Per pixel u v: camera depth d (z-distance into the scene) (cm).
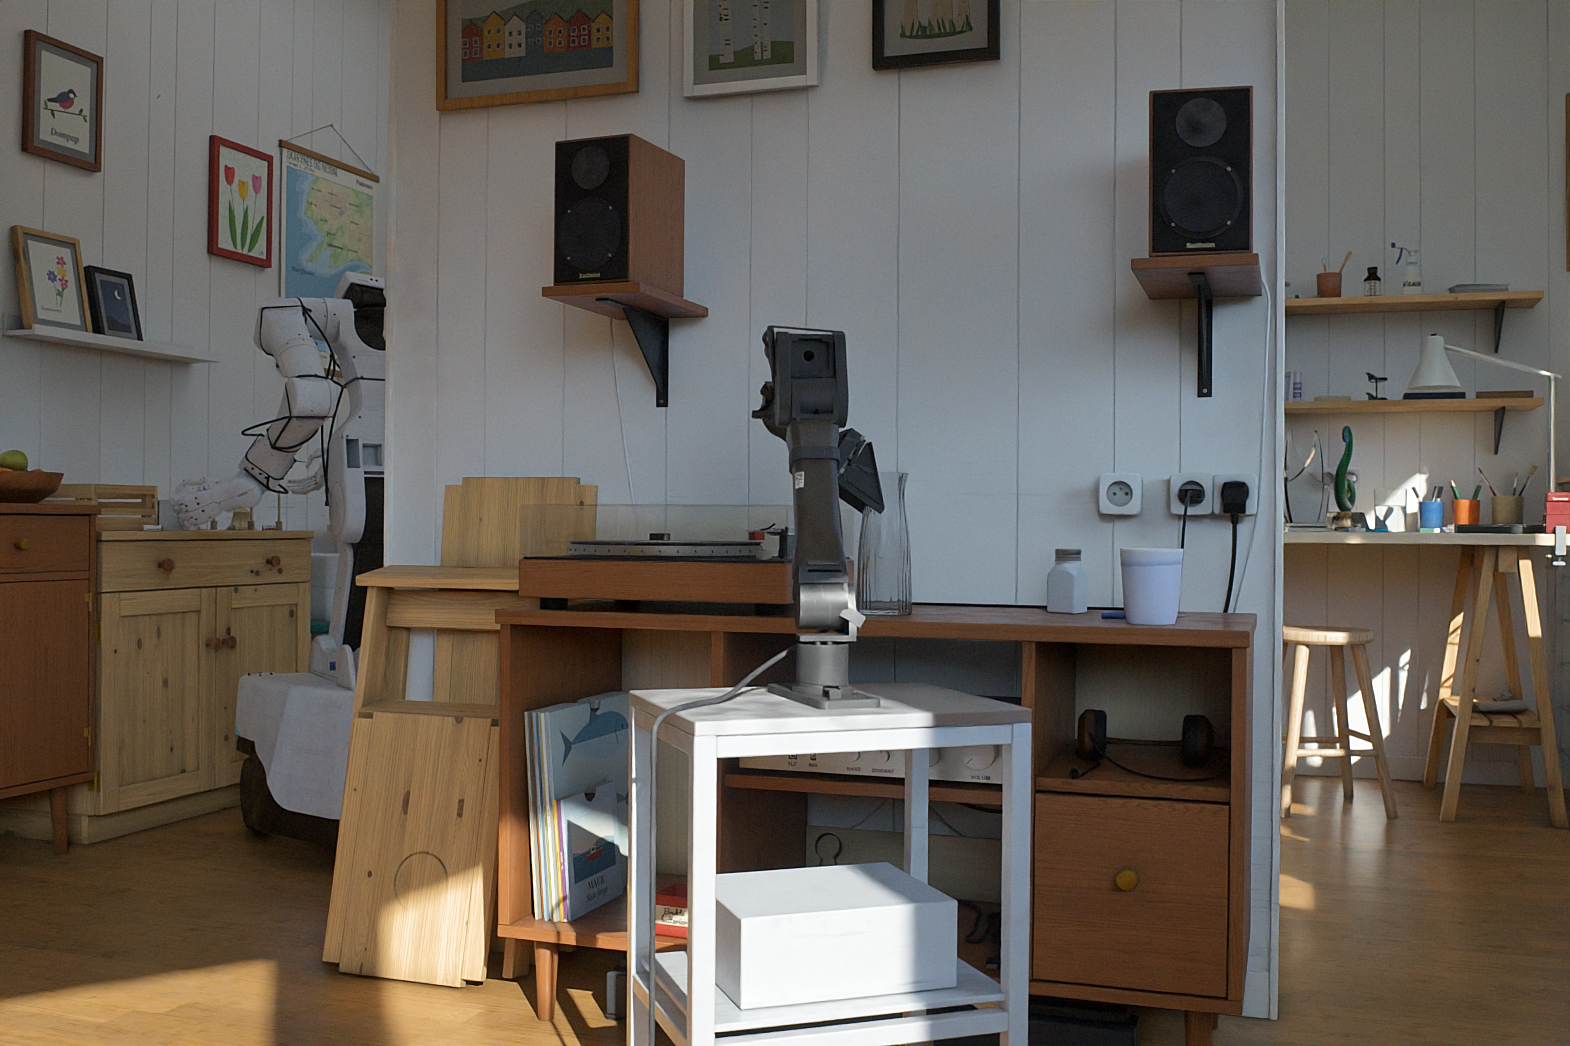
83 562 329.2
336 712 320.4
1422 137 441.2
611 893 236.1
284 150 453.9
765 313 252.7
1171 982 189.4
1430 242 440.4
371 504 341.1
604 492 262.1
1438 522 430.0
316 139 470.0
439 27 269.9
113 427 389.3
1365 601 445.8
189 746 364.2
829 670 172.3
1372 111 445.8
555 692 234.0
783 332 186.5
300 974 243.6
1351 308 437.2
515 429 267.8
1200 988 188.3
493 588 252.4
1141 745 225.1
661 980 171.9
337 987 237.1
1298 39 452.6
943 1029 164.1
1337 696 407.2
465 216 271.4
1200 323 219.7
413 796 247.2
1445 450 438.9
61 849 327.9
